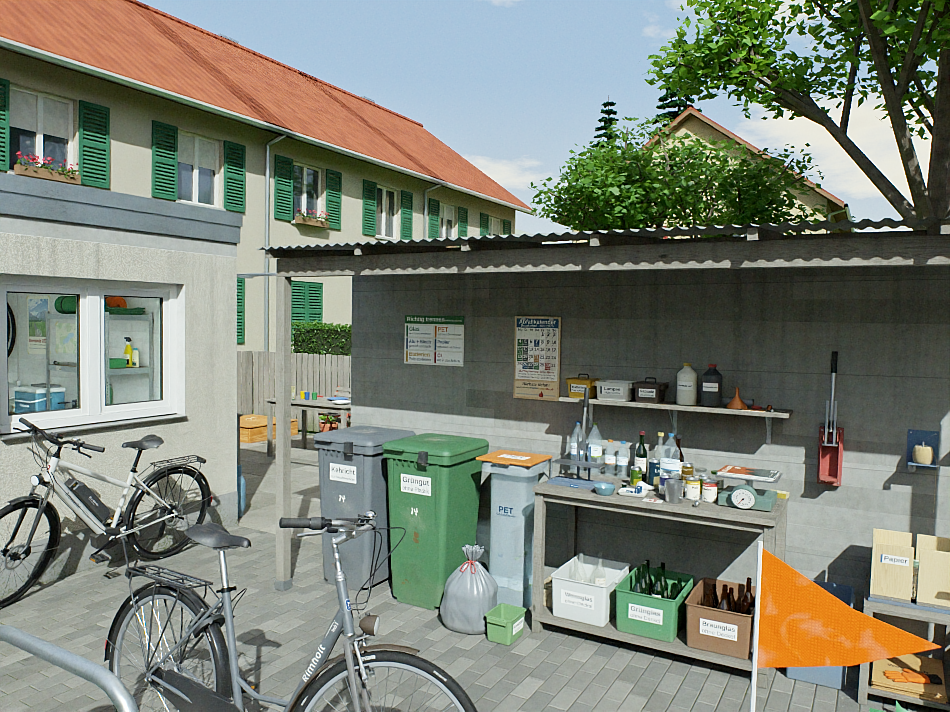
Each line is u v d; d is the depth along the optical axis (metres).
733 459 4.101
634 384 4.187
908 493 3.667
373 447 4.594
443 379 5.062
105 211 4.973
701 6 12.921
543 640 4.037
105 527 4.779
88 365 5.030
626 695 3.439
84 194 4.821
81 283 4.960
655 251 3.398
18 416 4.634
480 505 4.946
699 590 4.003
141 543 5.341
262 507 6.750
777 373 3.969
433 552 4.389
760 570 1.150
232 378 6.056
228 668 2.704
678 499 3.736
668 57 13.971
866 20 10.271
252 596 4.588
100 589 4.625
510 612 4.146
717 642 3.664
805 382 3.899
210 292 5.820
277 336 4.634
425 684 3.513
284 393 4.633
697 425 4.197
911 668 3.478
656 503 3.739
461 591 4.068
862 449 3.769
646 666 3.734
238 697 2.646
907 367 3.653
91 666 1.954
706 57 14.370
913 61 10.482
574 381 4.346
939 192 11.385
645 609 3.845
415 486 4.427
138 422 5.251
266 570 5.063
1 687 3.357
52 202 4.645
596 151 17.251
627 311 4.384
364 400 5.418
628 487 4.096
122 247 5.121
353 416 5.477
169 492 5.548
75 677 3.482
